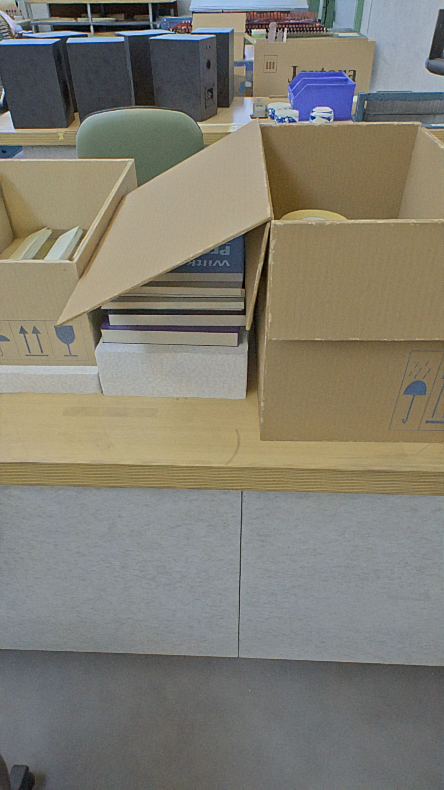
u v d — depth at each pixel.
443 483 0.609
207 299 0.642
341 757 1.087
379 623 0.933
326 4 5.808
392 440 0.630
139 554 0.818
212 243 0.477
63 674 1.222
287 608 0.912
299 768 1.073
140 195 0.783
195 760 1.086
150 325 0.669
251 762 1.082
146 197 0.753
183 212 0.600
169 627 0.980
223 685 1.198
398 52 3.332
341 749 1.098
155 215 0.654
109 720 1.146
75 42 1.812
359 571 0.823
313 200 0.811
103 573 0.861
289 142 0.757
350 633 0.964
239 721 1.141
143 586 0.884
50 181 0.965
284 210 0.822
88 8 5.458
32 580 0.886
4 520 0.772
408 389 0.575
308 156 0.769
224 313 0.657
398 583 0.841
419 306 0.489
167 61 1.928
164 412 0.681
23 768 1.028
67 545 0.810
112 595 0.909
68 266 0.608
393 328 0.502
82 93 1.912
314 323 0.502
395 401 0.588
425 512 0.716
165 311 0.663
